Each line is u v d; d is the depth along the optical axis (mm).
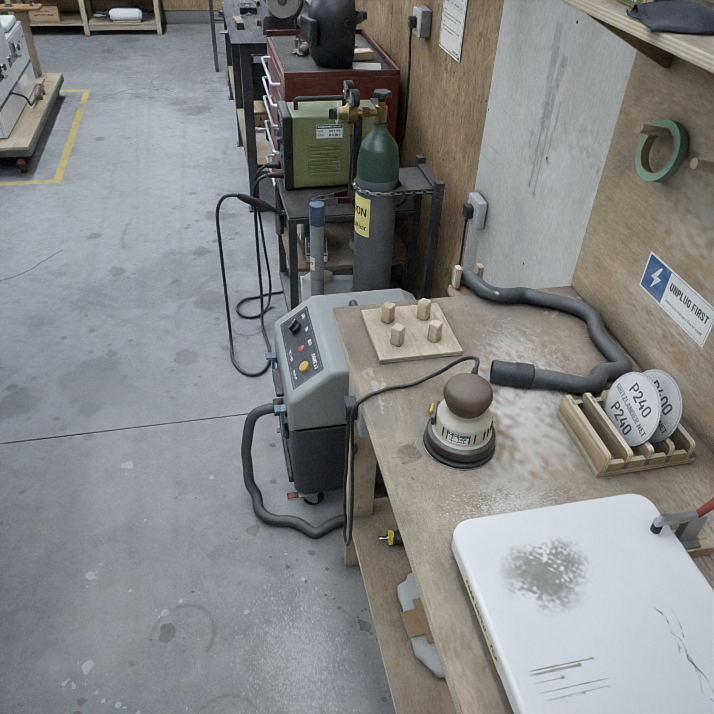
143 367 2576
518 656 767
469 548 881
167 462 2200
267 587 1854
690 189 1097
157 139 4409
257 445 2275
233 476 2164
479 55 1926
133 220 3512
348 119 2008
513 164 1780
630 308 1296
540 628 796
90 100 4963
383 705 1616
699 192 1078
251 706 1603
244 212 3631
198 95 5145
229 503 2077
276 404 1972
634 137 1228
